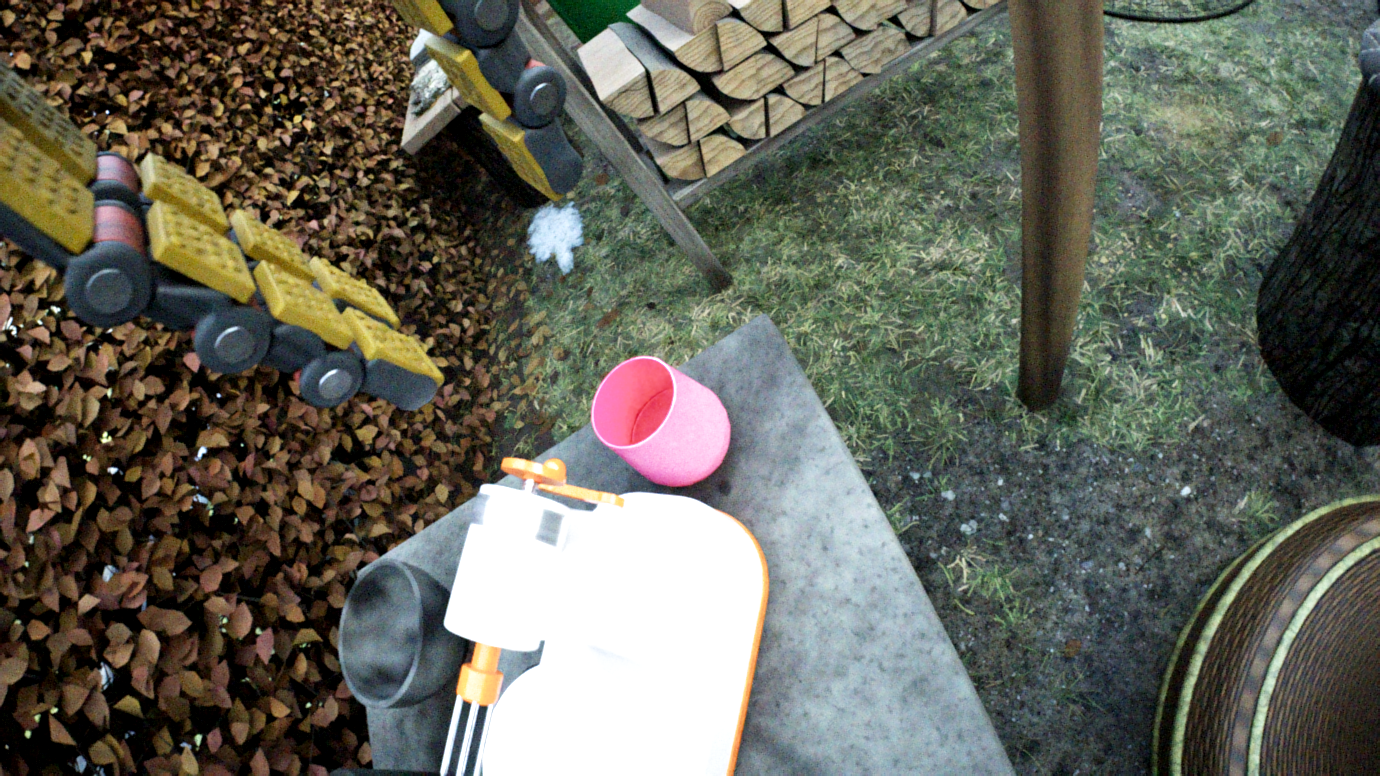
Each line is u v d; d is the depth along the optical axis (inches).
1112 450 26.01
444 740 14.97
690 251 40.86
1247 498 20.80
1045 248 17.49
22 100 1.99
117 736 15.64
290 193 41.13
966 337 33.36
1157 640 20.77
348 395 4.46
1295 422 20.44
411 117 54.52
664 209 37.28
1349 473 17.56
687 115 33.77
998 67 41.11
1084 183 14.44
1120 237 30.30
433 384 5.22
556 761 10.74
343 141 49.89
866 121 45.74
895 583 11.33
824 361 37.81
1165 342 26.45
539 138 4.96
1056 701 22.17
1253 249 24.89
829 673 11.11
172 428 22.08
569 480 17.15
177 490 19.92
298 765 18.35
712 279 43.74
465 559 8.52
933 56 45.36
